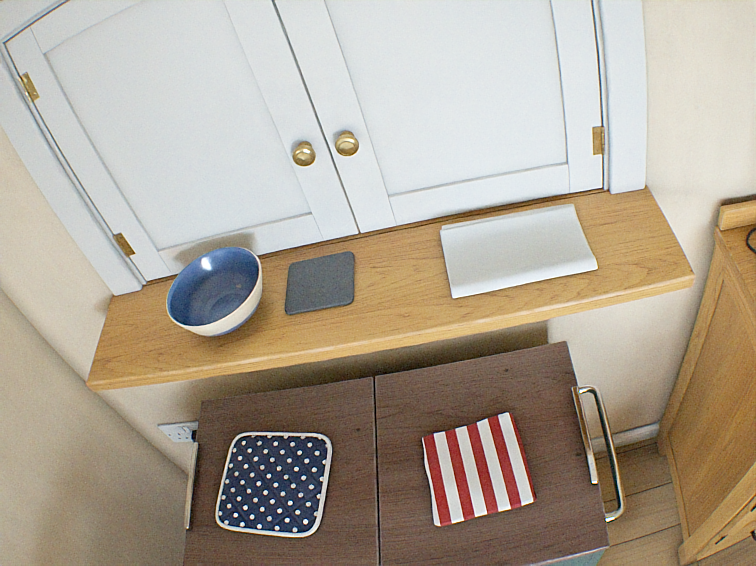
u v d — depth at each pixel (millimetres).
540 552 726
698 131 709
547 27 622
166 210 832
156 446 1397
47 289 941
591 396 1246
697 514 1033
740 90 642
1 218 806
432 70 676
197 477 964
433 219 853
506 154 772
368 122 734
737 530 857
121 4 569
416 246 824
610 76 644
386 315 754
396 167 789
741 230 799
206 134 737
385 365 1118
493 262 759
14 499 820
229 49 644
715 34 579
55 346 1073
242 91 691
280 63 656
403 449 910
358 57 661
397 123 735
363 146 753
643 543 1223
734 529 833
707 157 744
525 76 678
